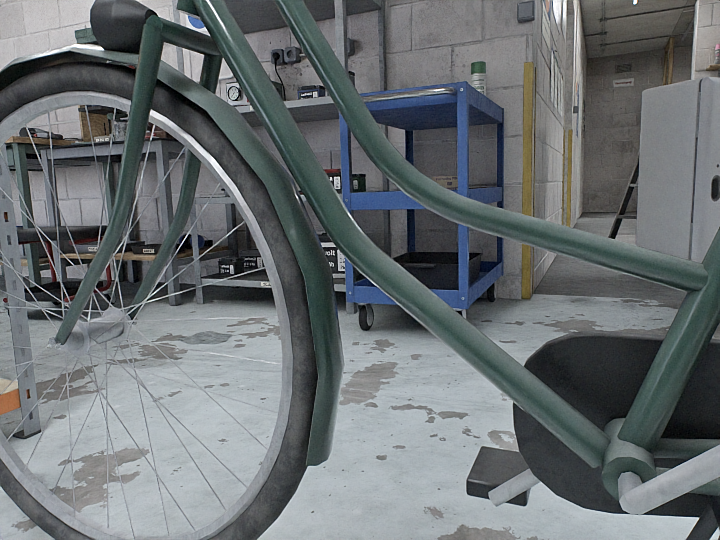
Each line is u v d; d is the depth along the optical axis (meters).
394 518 0.892
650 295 2.520
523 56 2.370
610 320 2.097
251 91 0.569
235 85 2.719
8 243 1.224
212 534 0.690
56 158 2.841
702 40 5.527
